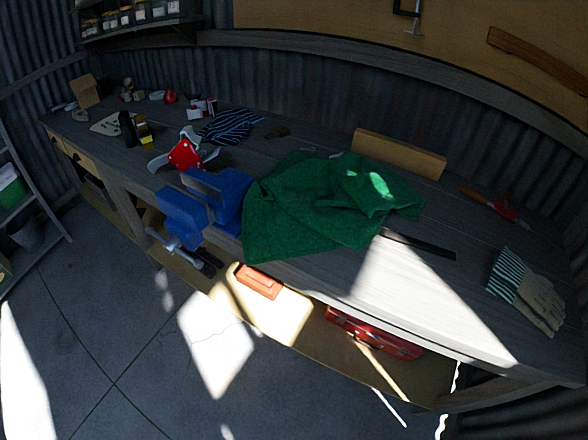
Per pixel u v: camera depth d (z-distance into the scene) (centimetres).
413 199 59.1
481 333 36.9
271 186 58.4
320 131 87.9
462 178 72.8
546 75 39.1
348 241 49.7
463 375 88.8
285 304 111.7
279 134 82.3
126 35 113.6
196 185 46.0
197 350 112.2
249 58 92.5
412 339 47.8
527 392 38.3
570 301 38.4
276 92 96.8
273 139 82.2
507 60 44.2
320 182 65.7
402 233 54.7
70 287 126.5
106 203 145.2
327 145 80.8
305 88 89.3
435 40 52.5
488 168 71.4
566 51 31.1
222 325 123.1
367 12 56.6
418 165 70.1
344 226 52.0
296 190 62.7
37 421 62.2
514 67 44.1
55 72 118.5
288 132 83.7
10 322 96.9
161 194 42.4
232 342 117.0
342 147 80.5
